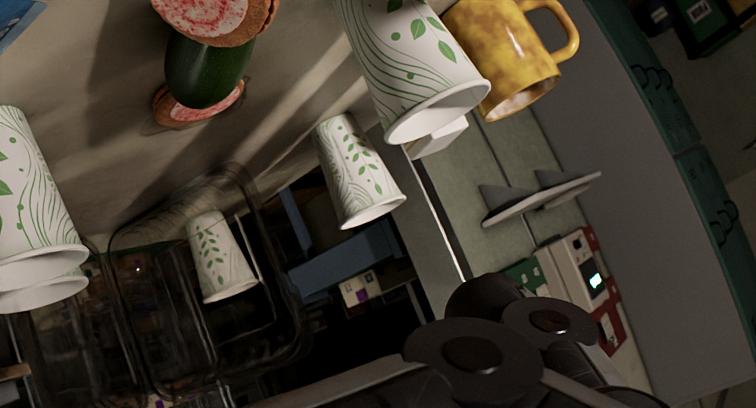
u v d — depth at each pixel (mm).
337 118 673
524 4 487
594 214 2059
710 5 2602
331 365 8983
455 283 1552
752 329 1530
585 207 2092
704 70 2858
